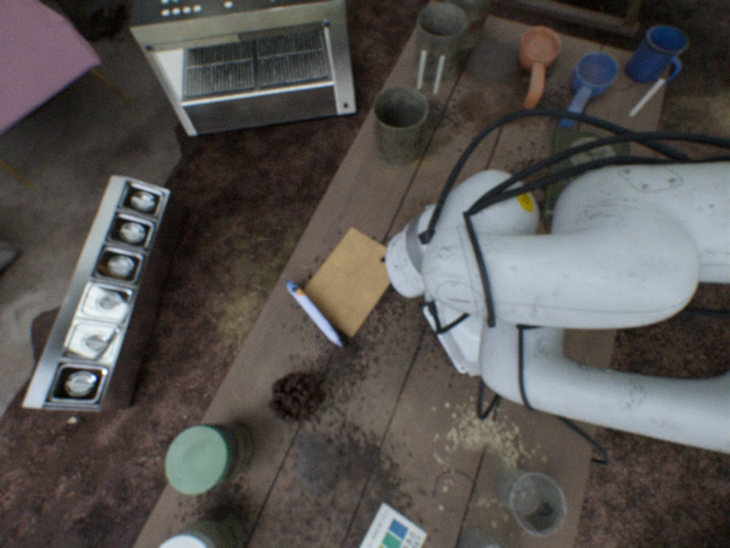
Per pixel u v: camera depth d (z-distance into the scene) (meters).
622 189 0.225
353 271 0.654
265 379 0.596
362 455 0.552
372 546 0.511
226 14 1.368
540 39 0.810
